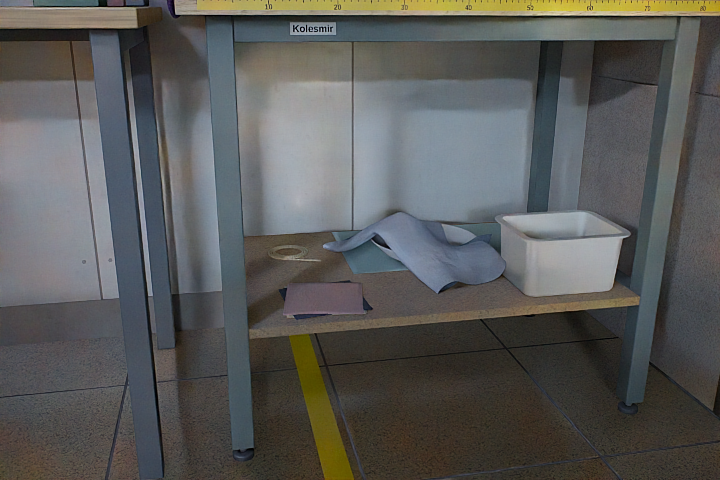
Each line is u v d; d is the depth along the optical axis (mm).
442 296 1335
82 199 1634
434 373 1580
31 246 1644
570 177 1875
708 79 1379
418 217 1821
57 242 1653
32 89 1539
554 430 1369
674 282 1521
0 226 1615
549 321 1844
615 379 1558
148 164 1542
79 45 1531
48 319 1702
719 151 1361
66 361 1626
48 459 1275
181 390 1505
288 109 1666
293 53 1628
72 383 1532
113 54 996
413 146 1758
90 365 1608
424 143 1762
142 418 1182
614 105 1706
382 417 1410
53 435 1346
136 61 1471
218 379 1550
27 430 1362
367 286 1381
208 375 1567
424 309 1277
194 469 1249
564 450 1308
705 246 1417
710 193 1393
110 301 1719
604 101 1749
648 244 1305
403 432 1360
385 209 1796
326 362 1627
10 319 1683
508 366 1612
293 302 1290
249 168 1691
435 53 1696
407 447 1314
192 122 1630
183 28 1563
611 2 1101
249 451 1282
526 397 1485
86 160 1609
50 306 1693
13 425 1378
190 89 1607
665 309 1558
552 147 1727
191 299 1760
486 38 1128
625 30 1172
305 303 1283
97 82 1003
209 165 1669
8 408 1436
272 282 1399
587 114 1832
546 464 1269
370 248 1591
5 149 1566
